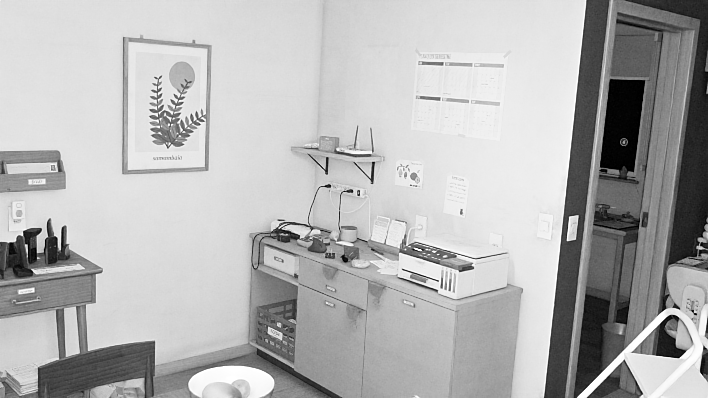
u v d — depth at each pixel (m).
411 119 3.803
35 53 3.240
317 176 4.452
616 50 5.680
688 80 3.745
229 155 4.024
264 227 4.270
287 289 4.418
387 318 3.324
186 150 3.821
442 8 3.592
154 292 3.841
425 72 3.706
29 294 3.001
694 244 4.174
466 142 3.529
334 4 4.225
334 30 4.240
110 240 3.625
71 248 3.495
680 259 4.080
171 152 3.764
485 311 3.146
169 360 3.971
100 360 2.252
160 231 3.807
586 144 3.177
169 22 3.654
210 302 4.094
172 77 3.700
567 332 3.329
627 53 5.612
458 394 3.108
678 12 3.577
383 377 3.371
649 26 3.519
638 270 4.010
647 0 3.344
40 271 3.075
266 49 4.079
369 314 3.419
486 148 3.437
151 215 3.757
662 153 3.851
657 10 3.394
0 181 3.153
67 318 3.537
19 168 3.253
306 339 3.819
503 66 3.330
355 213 4.199
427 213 3.759
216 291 4.110
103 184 3.554
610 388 4.127
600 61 3.145
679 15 3.557
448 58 3.582
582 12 3.008
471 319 3.085
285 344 4.096
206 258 4.029
